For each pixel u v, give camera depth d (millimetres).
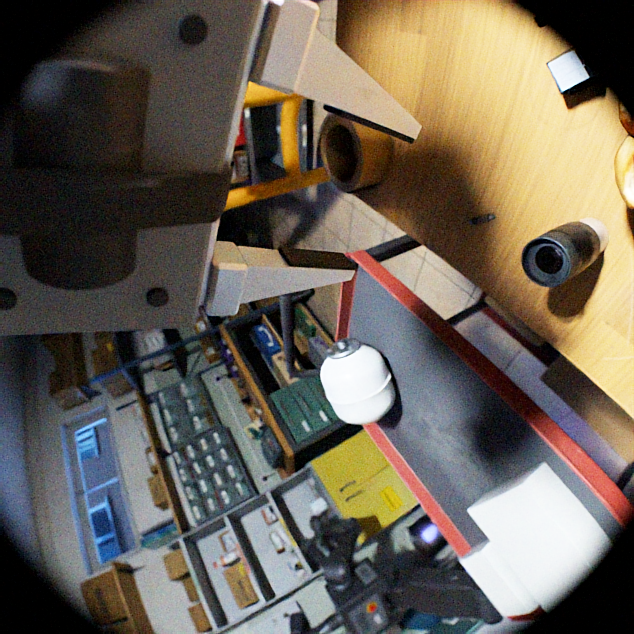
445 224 388
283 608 1916
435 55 303
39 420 2816
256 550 2190
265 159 2245
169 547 1995
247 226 3974
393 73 358
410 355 592
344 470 2247
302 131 1857
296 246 2913
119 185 62
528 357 1270
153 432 2678
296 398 2376
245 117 1642
